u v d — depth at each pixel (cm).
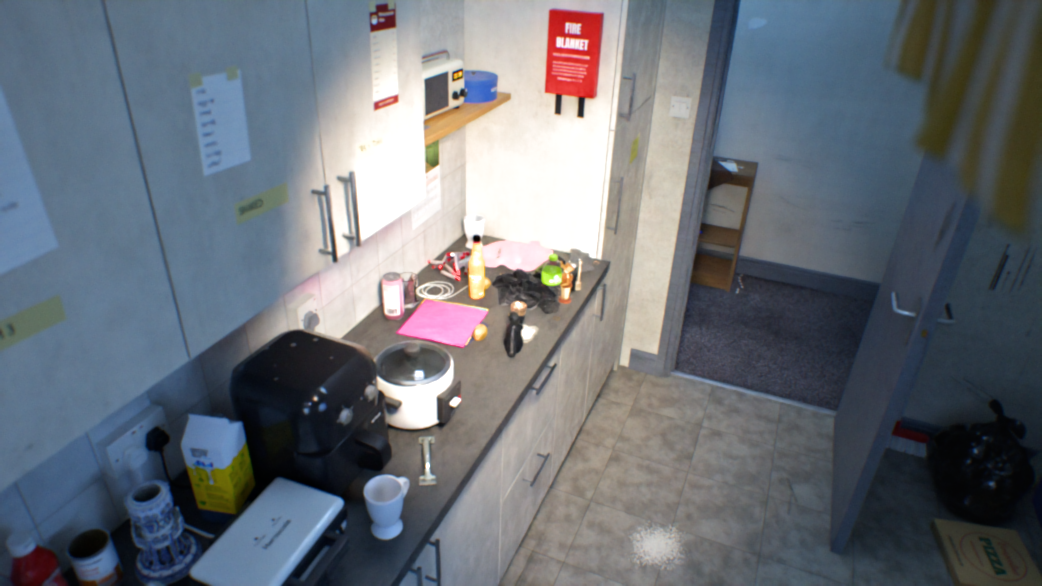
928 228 221.9
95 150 89.1
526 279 238.9
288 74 119.6
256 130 115.5
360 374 150.0
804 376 353.9
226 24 104.4
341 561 140.4
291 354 151.8
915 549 258.5
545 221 264.8
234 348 168.8
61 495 131.9
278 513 138.1
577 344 258.0
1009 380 282.7
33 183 82.4
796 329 393.7
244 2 106.7
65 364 92.0
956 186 198.4
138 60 92.0
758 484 286.7
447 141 248.9
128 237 96.9
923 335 205.0
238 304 121.0
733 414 326.1
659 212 312.2
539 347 209.9
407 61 154.1
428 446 165.0
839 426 303.0
